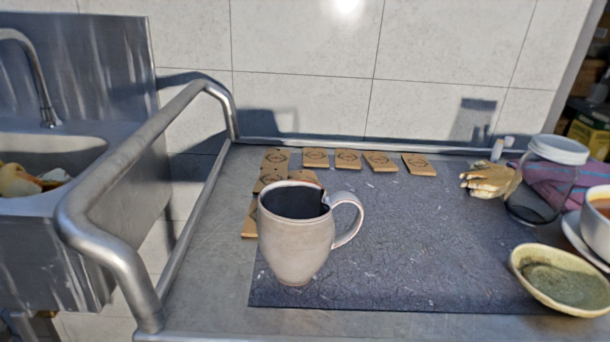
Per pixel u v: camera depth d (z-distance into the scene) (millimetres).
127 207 625
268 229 350
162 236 941
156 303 313
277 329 349
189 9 670
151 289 306
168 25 683
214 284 396
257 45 703
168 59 715
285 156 684
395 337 348
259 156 694
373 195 585
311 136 800
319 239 351
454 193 606
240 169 642
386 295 395
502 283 420
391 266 437
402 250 465
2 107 747
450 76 733
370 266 435
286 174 620
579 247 457
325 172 647
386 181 630
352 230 396
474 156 754
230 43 701
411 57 714
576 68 723
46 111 698
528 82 739
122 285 287
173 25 683
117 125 743
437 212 550
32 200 485
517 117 777
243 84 741
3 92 731
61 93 733
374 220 522
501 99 757
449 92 750
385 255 454
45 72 711
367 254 454
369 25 684
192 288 389
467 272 434
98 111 753
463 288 410
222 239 466
